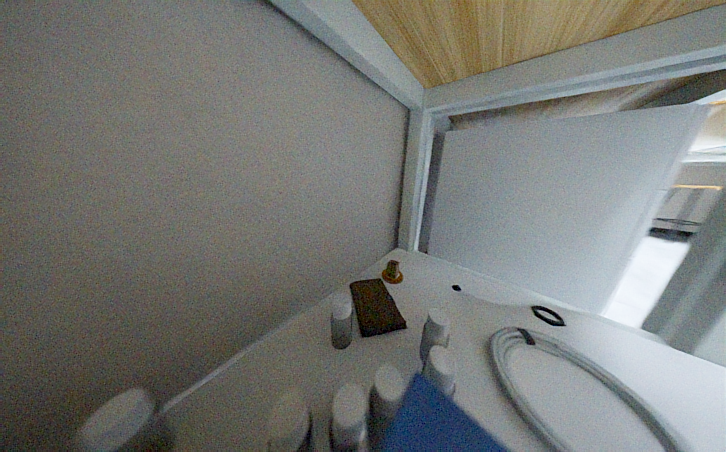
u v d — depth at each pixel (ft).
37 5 0.386
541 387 0.778
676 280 1.108
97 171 0.483
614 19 0.859
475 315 1.164
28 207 0.420
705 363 0.911
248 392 0.721
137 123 0.520
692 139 1.252
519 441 0.616
